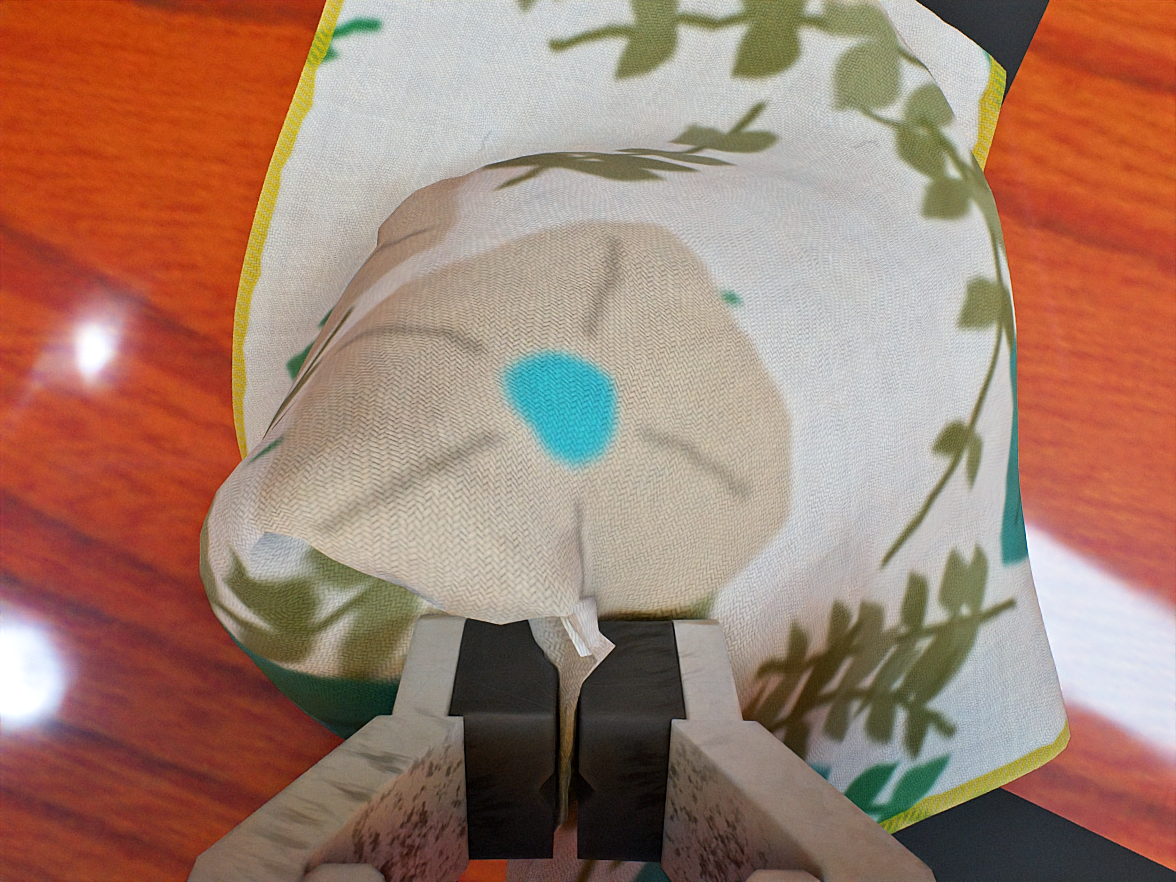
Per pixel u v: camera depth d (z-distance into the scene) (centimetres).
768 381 11.0
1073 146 19.2
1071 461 19.0
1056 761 18.8
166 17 19.8
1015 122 19.3
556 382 9.3
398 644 10.3
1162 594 18.9
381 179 19.4
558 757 9.8
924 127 16.0
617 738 8.7
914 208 14.7
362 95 19.5
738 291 11.3
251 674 19.3
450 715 8.6
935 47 18.5
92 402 19.6
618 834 9.2
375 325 10.0
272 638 9.5
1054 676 17.7
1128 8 19.3
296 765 19.2
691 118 17.3
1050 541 19.0
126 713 19.3
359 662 10.2
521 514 8.3
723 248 11.8
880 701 15.4
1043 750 17.6
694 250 11.4
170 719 19.3
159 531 19.4
